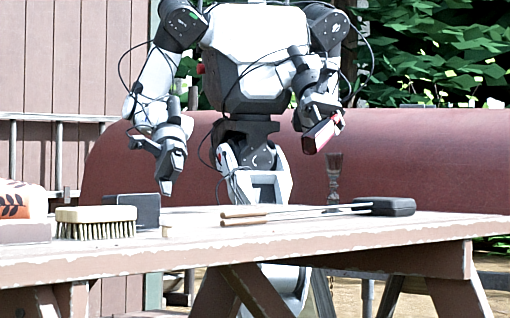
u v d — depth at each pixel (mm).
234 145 3903
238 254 2290
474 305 3032
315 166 4380
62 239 2241
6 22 6220
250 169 3853
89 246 2114
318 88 3686
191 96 7560
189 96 7564
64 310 1978
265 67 3852
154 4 7060
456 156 4044
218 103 3927
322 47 3952
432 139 4125
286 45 3856
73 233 2229
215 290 3436
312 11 4014
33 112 6367
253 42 3828
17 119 6282
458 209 4011
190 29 3831
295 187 4436
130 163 5137
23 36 6309
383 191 4186
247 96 3850
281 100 3881
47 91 6443
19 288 1978
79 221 2217
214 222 2776
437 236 2878
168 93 3917
